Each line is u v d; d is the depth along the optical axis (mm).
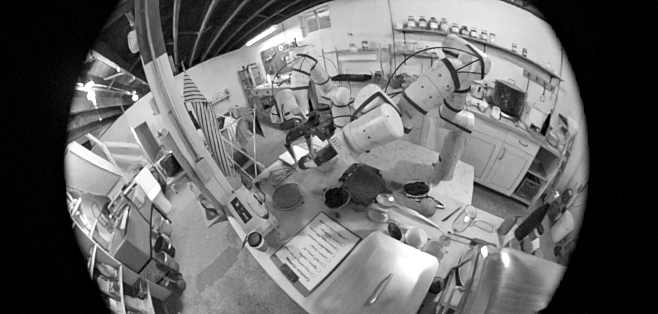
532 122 587
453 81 326
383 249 424
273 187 882
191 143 625
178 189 2280
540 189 608
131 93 1170
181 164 510
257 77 3994
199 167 654
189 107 3235
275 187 880
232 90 4137
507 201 1034
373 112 380
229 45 3073
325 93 1094
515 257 125
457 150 660
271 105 3873
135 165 2151
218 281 1027
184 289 861
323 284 458
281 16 2122
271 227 651
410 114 444
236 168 2405
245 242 602
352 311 294
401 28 1238
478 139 1095
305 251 566
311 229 643
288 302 914
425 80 376
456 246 437
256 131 1642
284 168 953
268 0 1227
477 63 256
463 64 291
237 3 1037
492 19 504
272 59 3118
